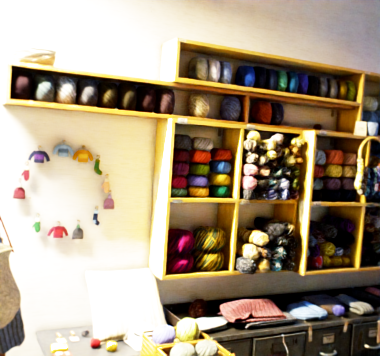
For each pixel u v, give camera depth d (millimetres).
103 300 2465
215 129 2856
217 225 2898
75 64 2469
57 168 2470
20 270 2428
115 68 2562
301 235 2876
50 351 2246
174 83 2544
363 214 3025
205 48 2626
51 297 2507
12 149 2367
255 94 2771
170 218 2772
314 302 3017
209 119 2652
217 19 2806
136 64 2612
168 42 2583
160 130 2639
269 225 2835
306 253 2847
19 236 2413
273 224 2833
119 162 2612
